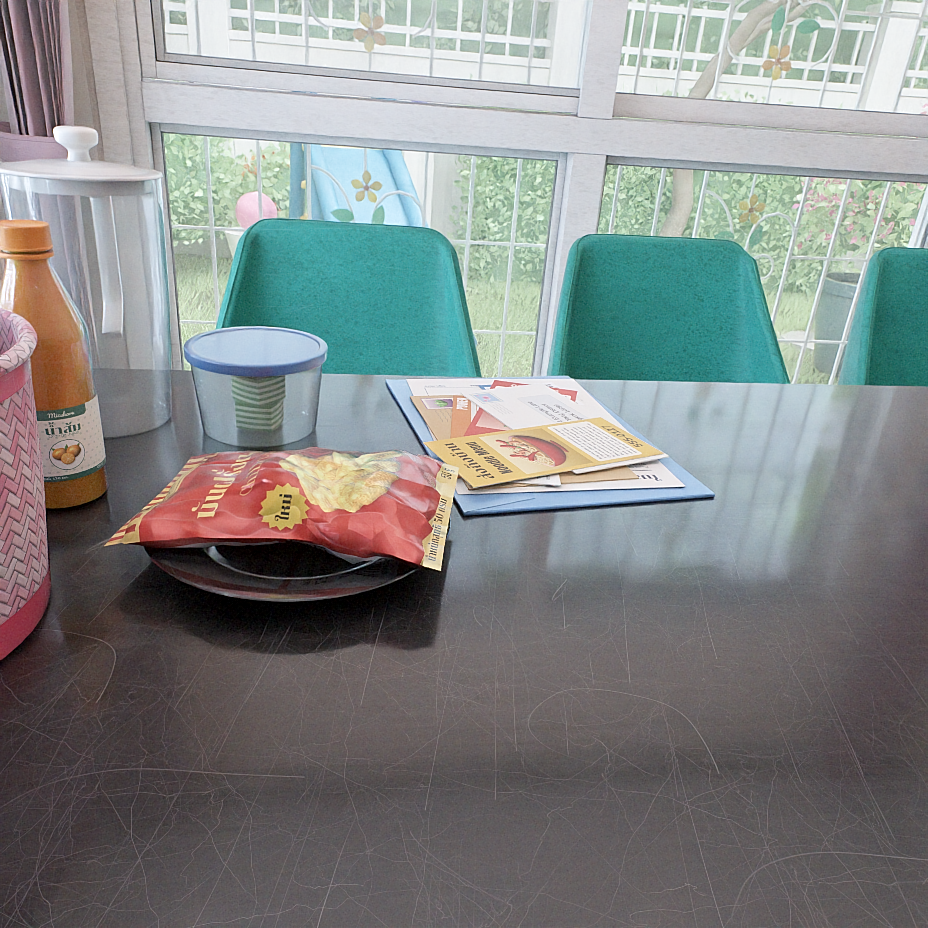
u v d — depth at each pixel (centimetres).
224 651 44.8
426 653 45.9
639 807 36.7
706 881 33.4
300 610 48.9
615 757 39.5
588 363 145.3
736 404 92.0
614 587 53.8
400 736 39.7
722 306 146.7
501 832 34.9
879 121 216.5
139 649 44.5
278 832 34.1
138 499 60.6
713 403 91.7
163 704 40.7
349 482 53.2
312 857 33.1
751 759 40.1
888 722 43.4
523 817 35.7
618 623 50.0
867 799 38.3
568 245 210.0
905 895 33.6
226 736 38.9
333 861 33.0
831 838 36.0
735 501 67.8
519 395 85.9
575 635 48.5
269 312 131.9
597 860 34.0
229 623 47.2
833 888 33.6
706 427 84.2
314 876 32.3
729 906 32.5
